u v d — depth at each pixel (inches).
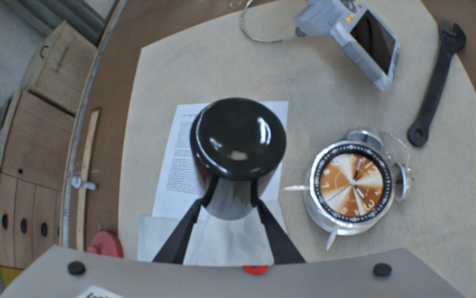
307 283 2.37
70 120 61.49
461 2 12.16
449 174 10.17
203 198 6.03
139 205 16.25
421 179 10.78
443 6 12.85
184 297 2.11
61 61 56.27
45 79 50.88
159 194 15.93
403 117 12.10
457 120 10.70
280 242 4.72
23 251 38.62
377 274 2.33
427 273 2.14
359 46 9.72
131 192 16.86
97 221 17.36
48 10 62.23
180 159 16.21
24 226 40.53
